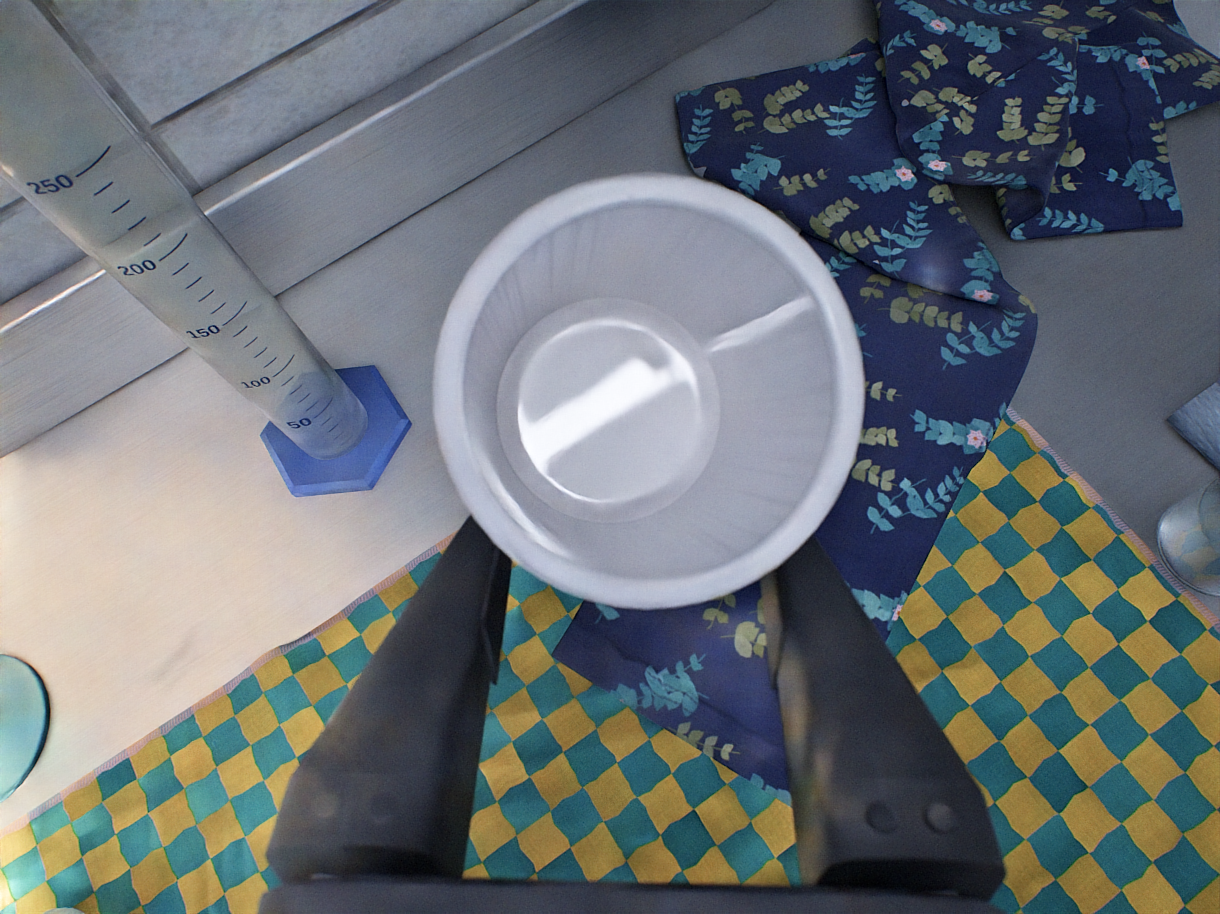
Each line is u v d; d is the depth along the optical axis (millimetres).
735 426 214
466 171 533
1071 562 412
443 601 167
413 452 474
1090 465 430
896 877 129
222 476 481
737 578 142
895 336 465
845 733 140
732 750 393
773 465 173
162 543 469
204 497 477
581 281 200
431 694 149
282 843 129
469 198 538
